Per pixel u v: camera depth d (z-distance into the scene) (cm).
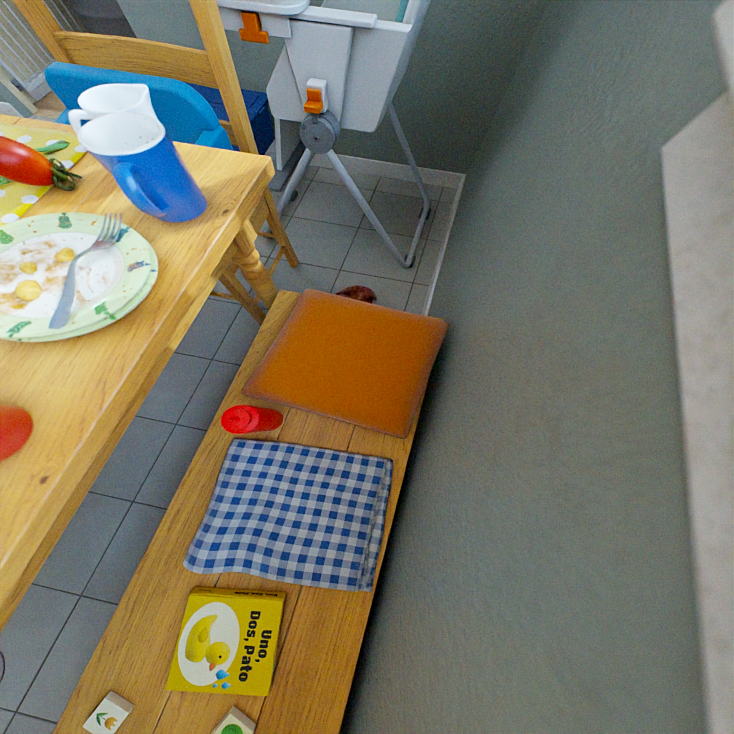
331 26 52.6
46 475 24.8
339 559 45.7
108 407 27.3
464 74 97.8
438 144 122.7
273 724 39.8
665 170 18.4
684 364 13.5
